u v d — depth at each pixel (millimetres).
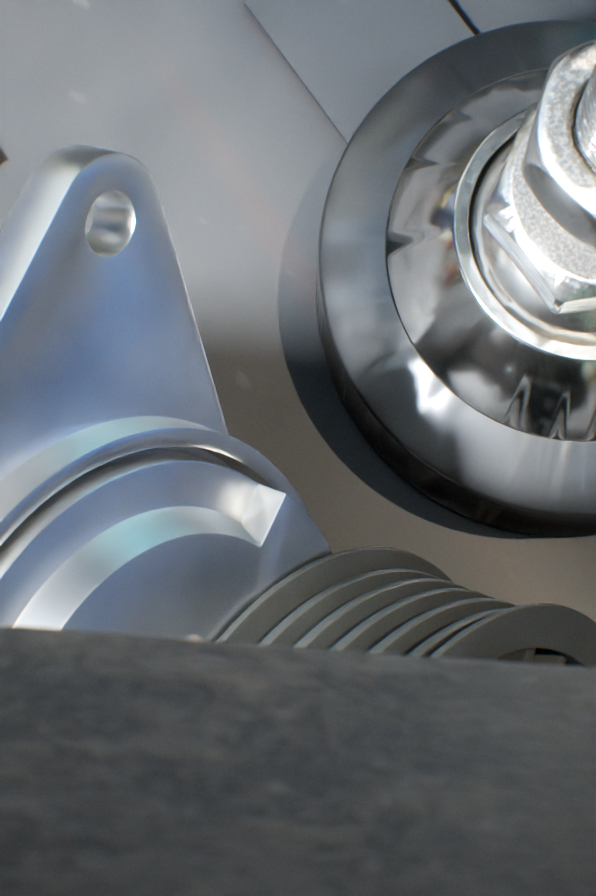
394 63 249
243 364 243
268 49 251
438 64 231
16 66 251
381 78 249
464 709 53
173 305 188
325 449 241
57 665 55
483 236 214
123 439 181
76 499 177
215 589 188
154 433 184
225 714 51
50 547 175
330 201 228
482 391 218
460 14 252
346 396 235
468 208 215
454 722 52
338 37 250
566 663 202
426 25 250
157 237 184
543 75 226
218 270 246
